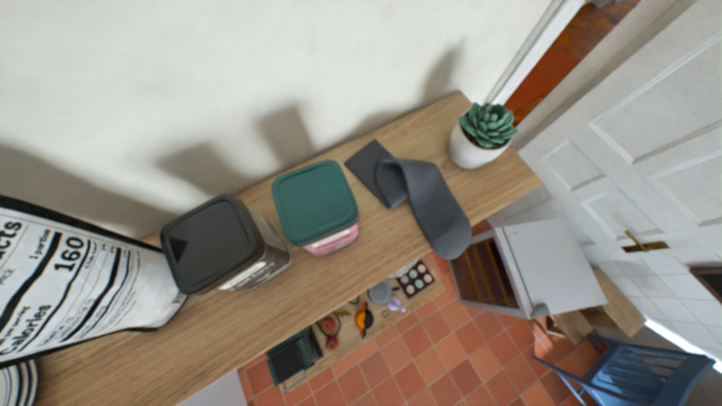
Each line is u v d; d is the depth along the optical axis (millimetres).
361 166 372
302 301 306
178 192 308
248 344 287
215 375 276
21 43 139
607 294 1517
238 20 183
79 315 192
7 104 158
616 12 3357
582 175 1265
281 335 292
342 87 297
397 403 1696
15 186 203
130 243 236
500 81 503
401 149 392
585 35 3168
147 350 283
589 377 1421
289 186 240
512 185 371
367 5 224
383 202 353
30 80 154
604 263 1563
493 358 1806
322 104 304
